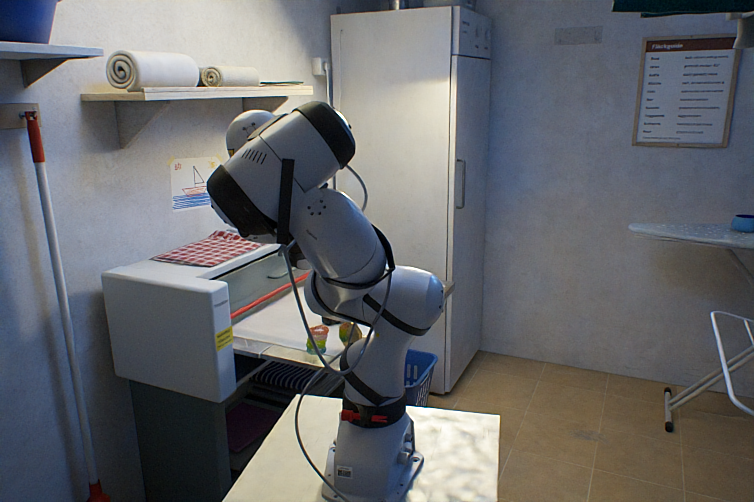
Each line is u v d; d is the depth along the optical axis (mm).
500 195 3191
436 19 2494
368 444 1022
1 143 1412
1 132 1409
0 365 1466
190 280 1569
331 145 775
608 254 3025
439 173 2661
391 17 2576
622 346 3113
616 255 3010
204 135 2050
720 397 2917
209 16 2012
